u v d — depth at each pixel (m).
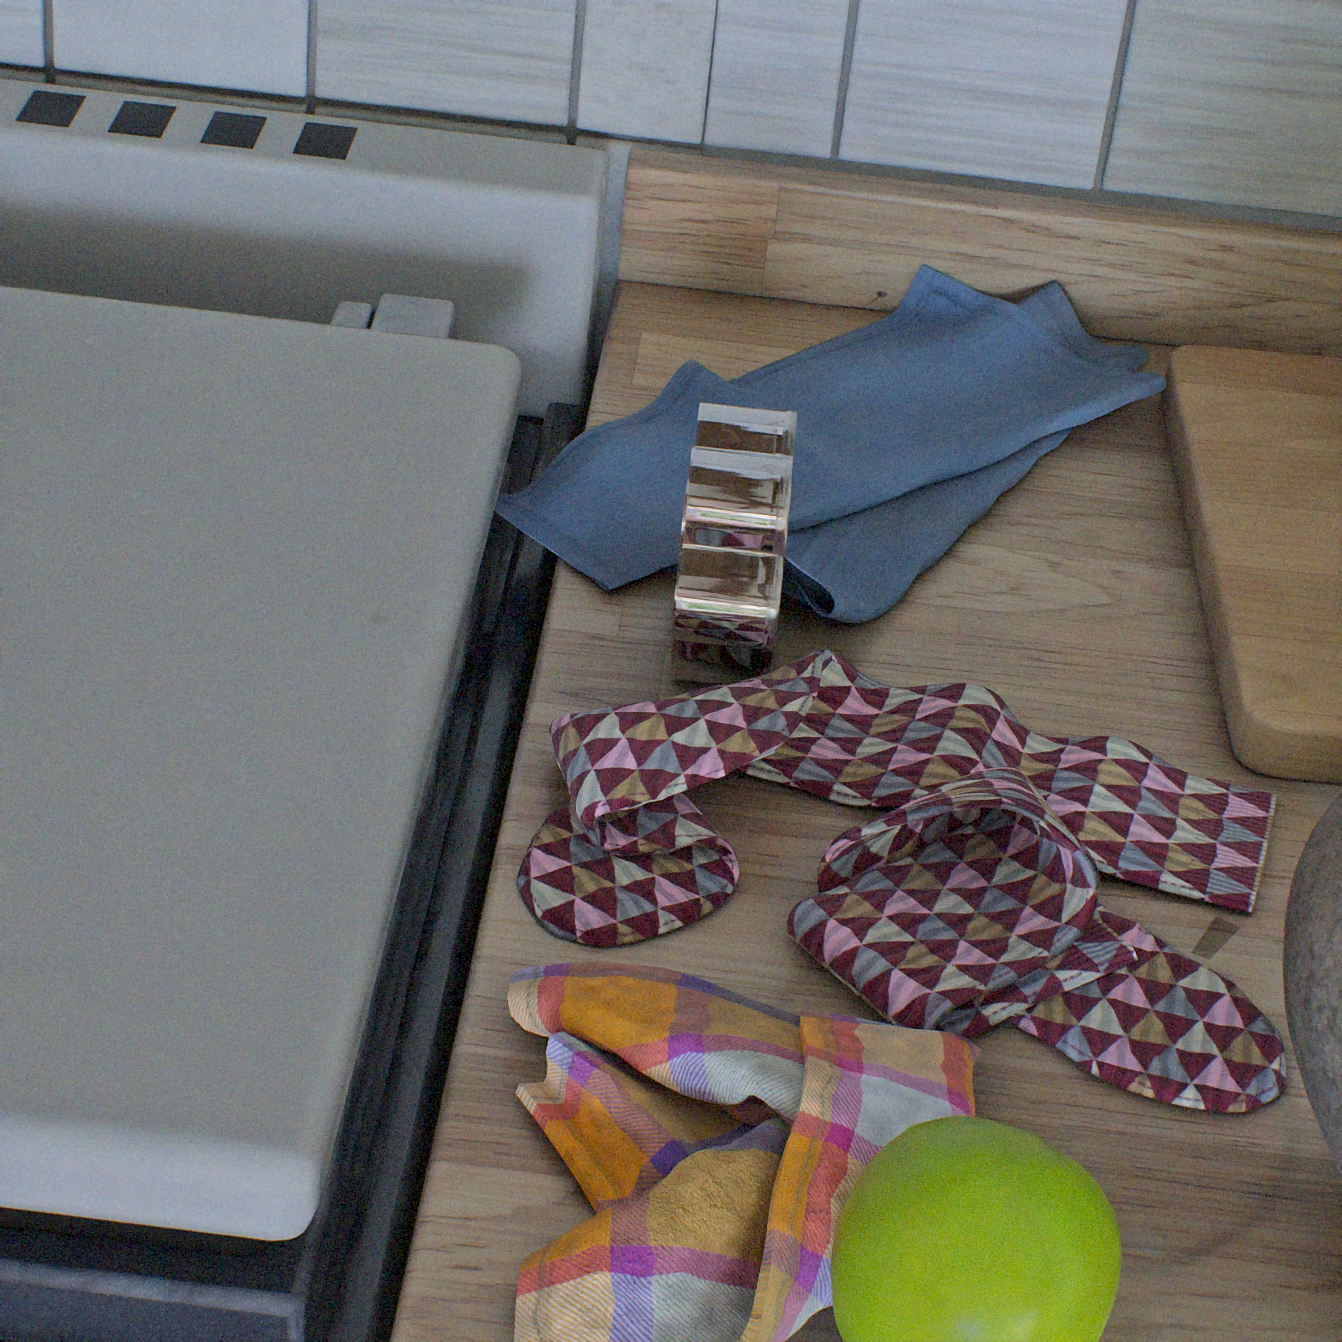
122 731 0.883
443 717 0.989
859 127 1.195
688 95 1.193
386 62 1.197
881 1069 0.801
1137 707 1.002
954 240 1.194
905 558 1.051
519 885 0.896
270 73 1.203
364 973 0.815
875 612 1.023
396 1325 0.755
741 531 0.947
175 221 1.169
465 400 1.057
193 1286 0.777
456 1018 0.928
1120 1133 0.833
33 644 0.915
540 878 0.895
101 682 0.902
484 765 0.999
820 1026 0.824
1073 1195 0.721
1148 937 0.896
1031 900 0.892
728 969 0.875
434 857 0.974
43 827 0.844
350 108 1.212
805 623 1.026
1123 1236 0.801
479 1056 0.836
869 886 0.890
